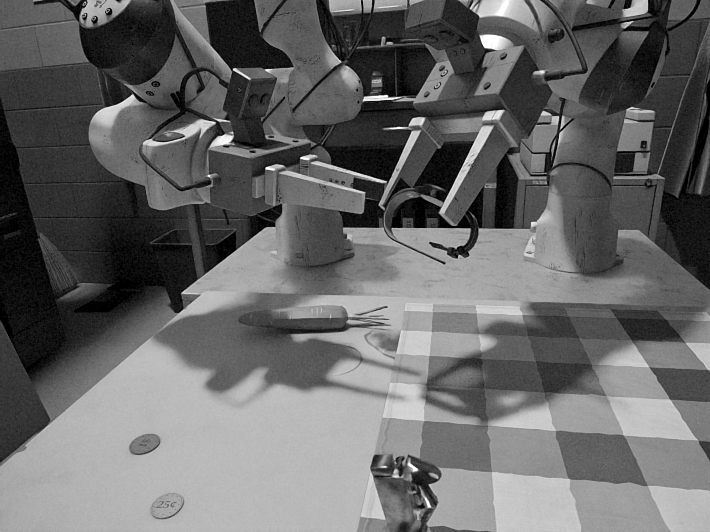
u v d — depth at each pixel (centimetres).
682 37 187.5
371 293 86.9
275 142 49.1
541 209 161.3
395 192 44.6
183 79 49.0
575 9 43.8
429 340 58.8
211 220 260.8
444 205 38.4
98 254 284.9
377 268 98.5
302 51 87.1
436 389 49.5
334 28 96.1
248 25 189.7
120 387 52.8
